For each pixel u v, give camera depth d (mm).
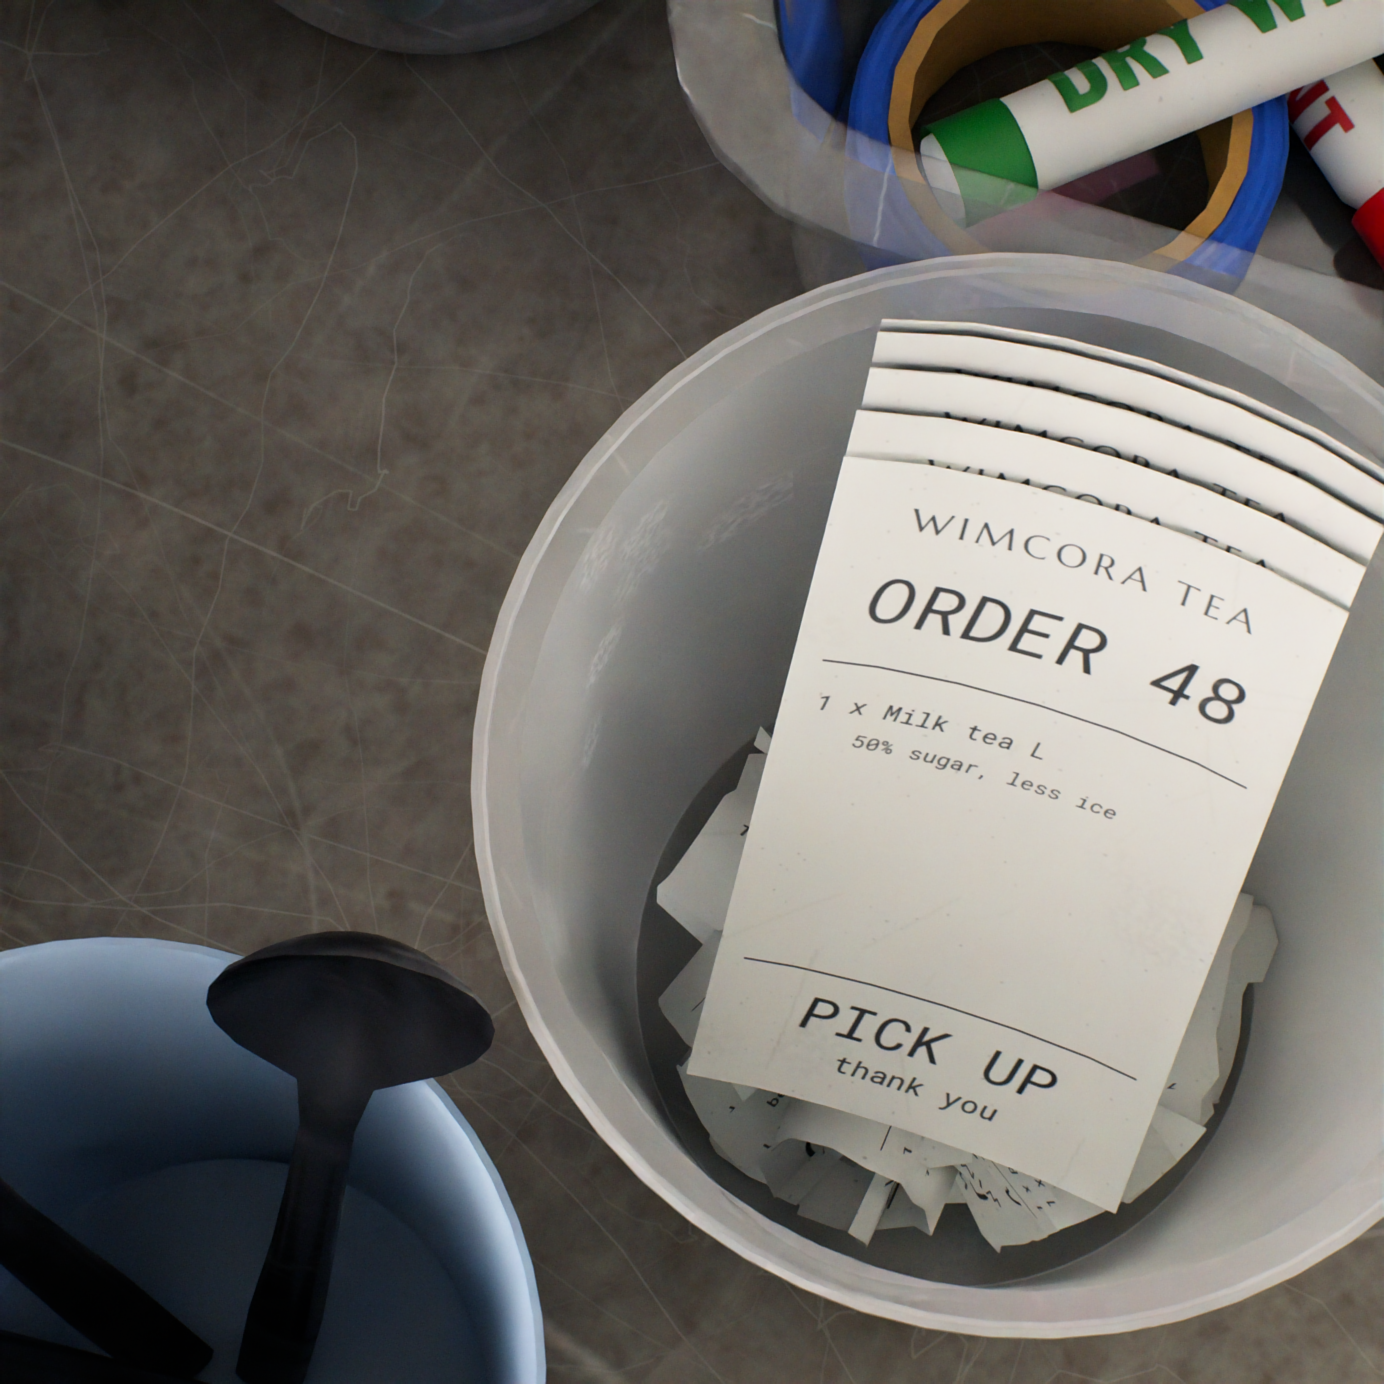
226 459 560
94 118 574
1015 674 435
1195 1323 529
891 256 544
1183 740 433
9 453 561
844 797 451
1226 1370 528
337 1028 414
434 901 544
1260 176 541
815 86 574
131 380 564
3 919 544
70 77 575
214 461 560
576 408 562
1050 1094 474
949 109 573
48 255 568
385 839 546
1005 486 418
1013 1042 471
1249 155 567
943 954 465
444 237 569
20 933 543
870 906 463
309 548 557
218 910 544
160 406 563
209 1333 526
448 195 570
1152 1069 465
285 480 560
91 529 558
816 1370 528
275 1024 411
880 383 410
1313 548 410
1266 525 411
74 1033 453
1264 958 493
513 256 568
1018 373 410
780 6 578
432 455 560
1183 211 569
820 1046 480
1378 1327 529
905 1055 477
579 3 578
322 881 545
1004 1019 469
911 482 419
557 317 566
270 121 573
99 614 555
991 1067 475
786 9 578
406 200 570
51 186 571
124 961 424
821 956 469
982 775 446
